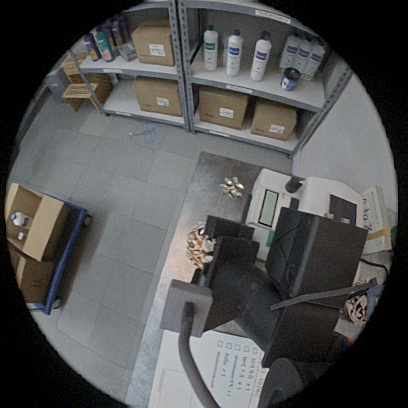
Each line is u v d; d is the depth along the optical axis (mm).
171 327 130
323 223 106
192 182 402
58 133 1618
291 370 76
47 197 924
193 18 1053
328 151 916
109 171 1452
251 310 152
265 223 273
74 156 1516
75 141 1572
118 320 1099
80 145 1553
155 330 310
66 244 1094
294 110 1228
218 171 410
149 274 1191
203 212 379
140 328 1083
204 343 297
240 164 414
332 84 959
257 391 266
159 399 265
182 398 266
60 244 1094
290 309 112
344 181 725
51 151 1549
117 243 1261
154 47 990
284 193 292
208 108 1323
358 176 634
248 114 1485
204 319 131
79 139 1577
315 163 1052
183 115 1379
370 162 570
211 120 1426
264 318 140
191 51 1147
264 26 980
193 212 380
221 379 276
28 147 1590
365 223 332
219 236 200
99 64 1148
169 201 1356
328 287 107
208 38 872
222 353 291
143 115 1512
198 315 130
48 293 992
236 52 897
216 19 1026
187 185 1395
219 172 409
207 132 1481
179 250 355
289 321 112
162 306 323
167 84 1265
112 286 1168
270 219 275
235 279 180
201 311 130
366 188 575
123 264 1215
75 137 1588
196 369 83
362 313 289
